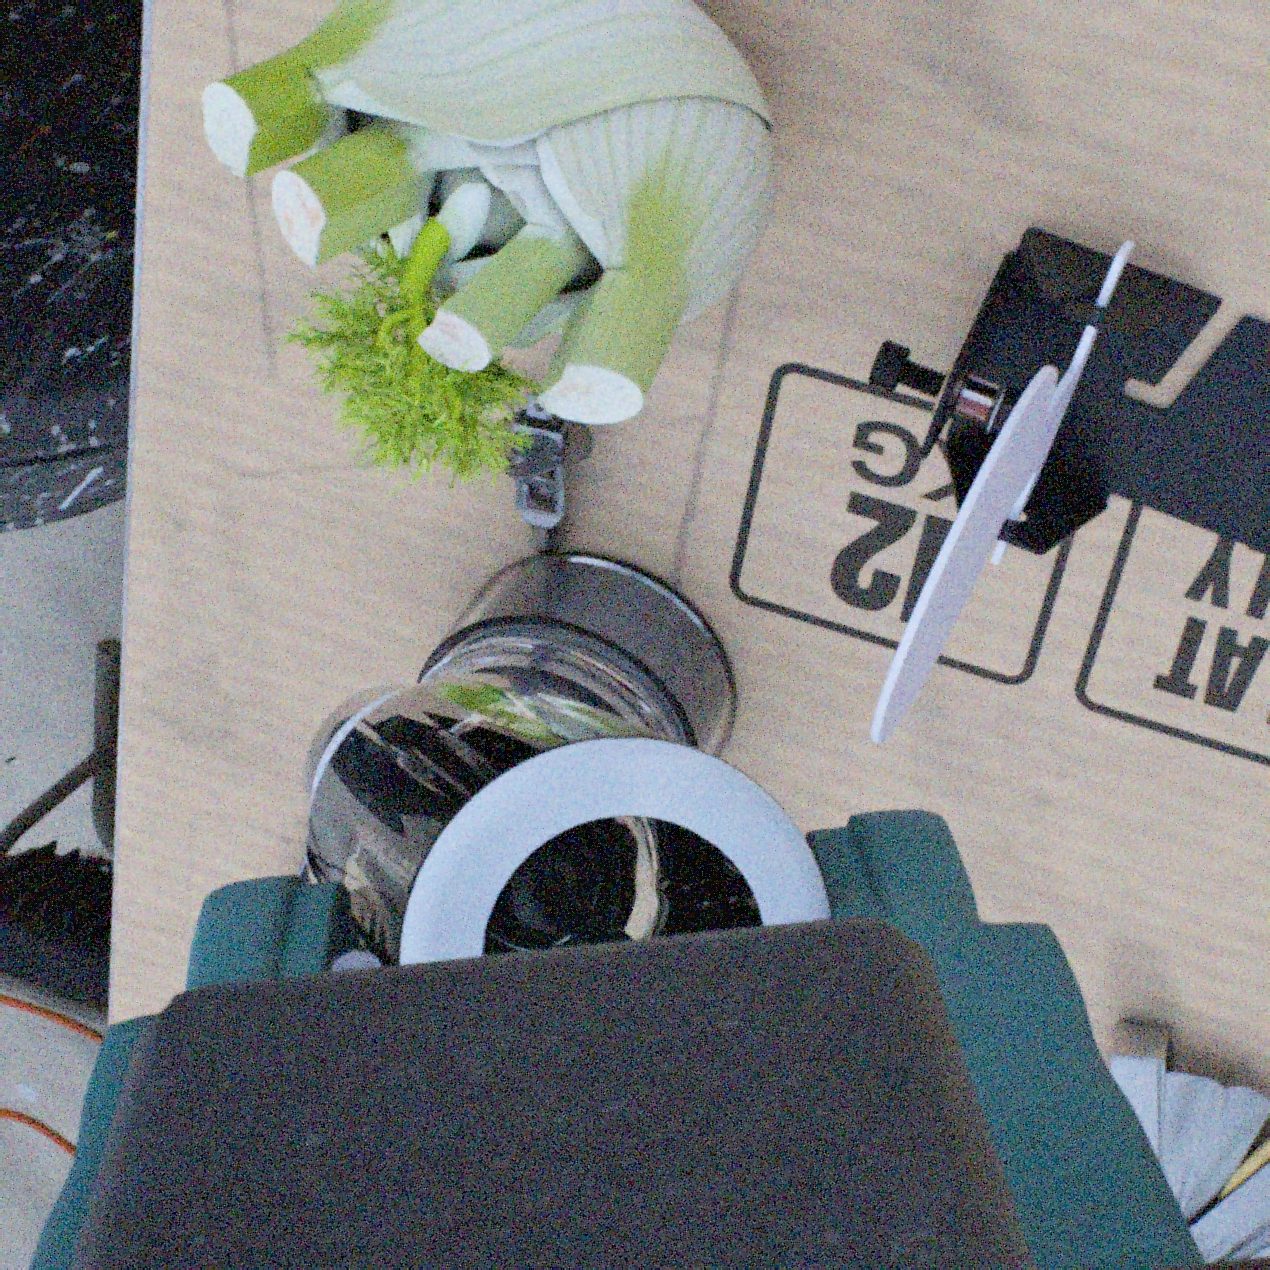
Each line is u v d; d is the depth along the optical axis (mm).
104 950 1752
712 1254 83
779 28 552
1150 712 613
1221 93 529
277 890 191
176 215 626
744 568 628
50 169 1330
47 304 1219
